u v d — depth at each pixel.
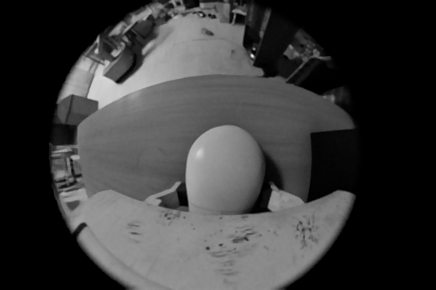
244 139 0.067
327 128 0.074
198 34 0.743
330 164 0.051
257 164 0.063
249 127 0.093
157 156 0.108
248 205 0.064
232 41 0.705
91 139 0.134
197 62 0.786
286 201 0.054
